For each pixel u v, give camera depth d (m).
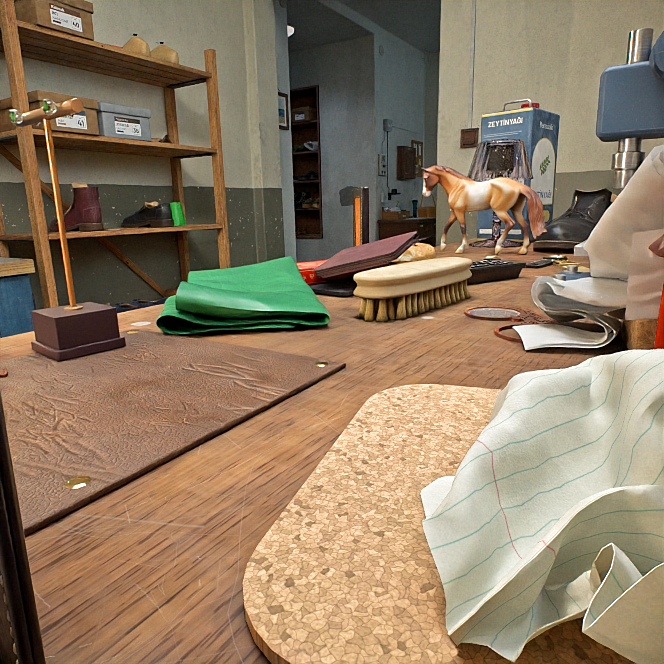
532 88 2.148
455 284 0.455
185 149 2.174
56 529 0.141
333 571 0.114
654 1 1.869
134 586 0.119
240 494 0.156
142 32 2.311
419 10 4.060
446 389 0.226
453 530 0.101
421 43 4.901
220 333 0.361
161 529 0.140
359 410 0.205
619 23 1.939
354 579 0.112
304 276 0.531
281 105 3.395
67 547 0.133
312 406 0.225
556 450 0.120
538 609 0.099
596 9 1.968
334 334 0.350
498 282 0.563
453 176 0.885
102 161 2.215
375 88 4.461
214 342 0.325
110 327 0.313
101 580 0.121
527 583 0.090
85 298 2.218
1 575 0.080
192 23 2.542
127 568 0.125
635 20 1.911
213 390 0.239
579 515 0.094
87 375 0.265
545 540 0.092
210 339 0.345
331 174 4.869
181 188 2.525
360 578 0.112
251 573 0.114
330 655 0.093
